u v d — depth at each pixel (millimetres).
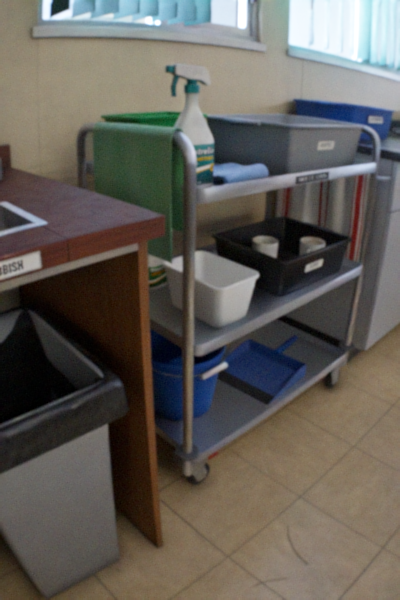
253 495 1238
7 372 983
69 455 760
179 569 1000
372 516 1141
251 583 962
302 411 1590
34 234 576
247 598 921
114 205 707
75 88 1127
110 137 967
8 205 710
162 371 1216
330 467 1334
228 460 1370
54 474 749
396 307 1879
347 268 1504
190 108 887
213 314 1106
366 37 1802
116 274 776
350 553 1030
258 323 1128
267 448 1420
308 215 1736
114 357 874
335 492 1237
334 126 1153
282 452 1402
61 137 1156
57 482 762
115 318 824
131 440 938
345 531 1100
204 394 1286
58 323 1047
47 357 949
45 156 1144
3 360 968
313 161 1166
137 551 1045
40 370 1003
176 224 927
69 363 861
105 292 824
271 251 1413
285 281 1263
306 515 1163
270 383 1484
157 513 994
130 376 848
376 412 1573
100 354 918
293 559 1026
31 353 997
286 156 1091
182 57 1327
